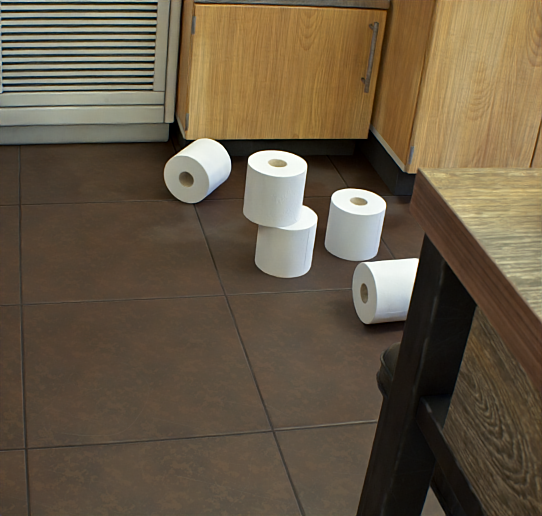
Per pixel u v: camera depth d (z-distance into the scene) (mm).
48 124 2311
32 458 1396
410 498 850
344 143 2448
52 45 2206
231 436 1488
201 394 1571
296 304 1835
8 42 2230
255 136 2311
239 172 2316
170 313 1767
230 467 1426
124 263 1904
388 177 2318
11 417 1470
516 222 653
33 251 1909
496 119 2156
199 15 2112
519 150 2218
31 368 1583
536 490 563
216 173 2128
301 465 1445
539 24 2047
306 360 1681
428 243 735
